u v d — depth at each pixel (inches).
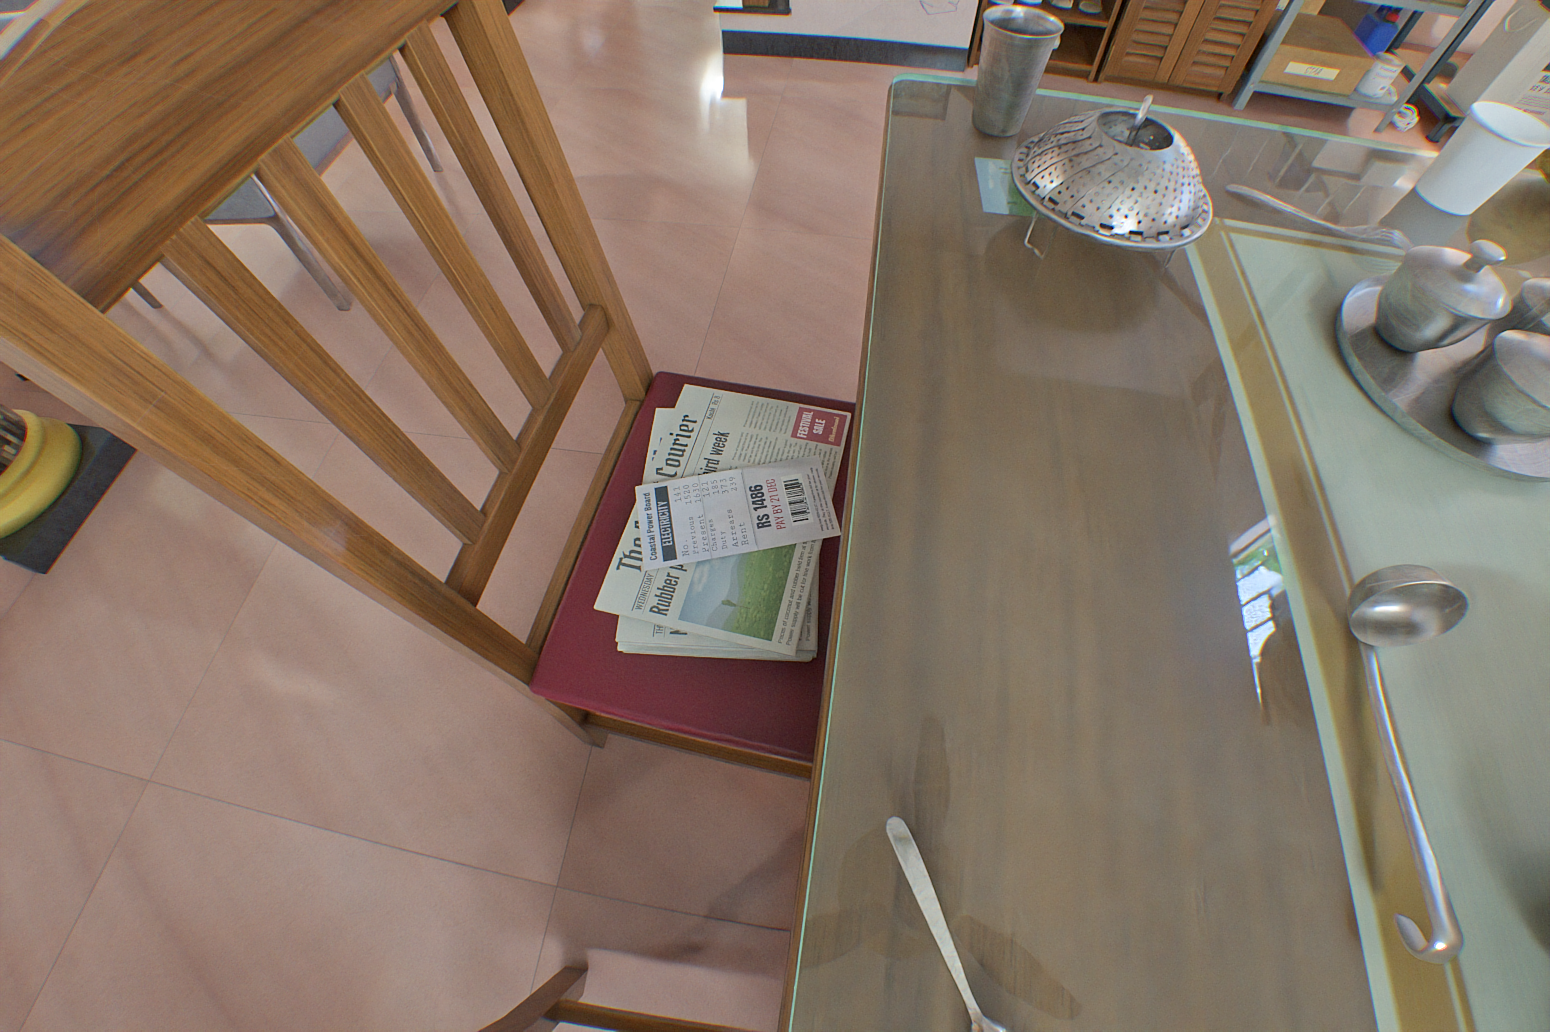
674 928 34.85
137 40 9.52
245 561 46.62
